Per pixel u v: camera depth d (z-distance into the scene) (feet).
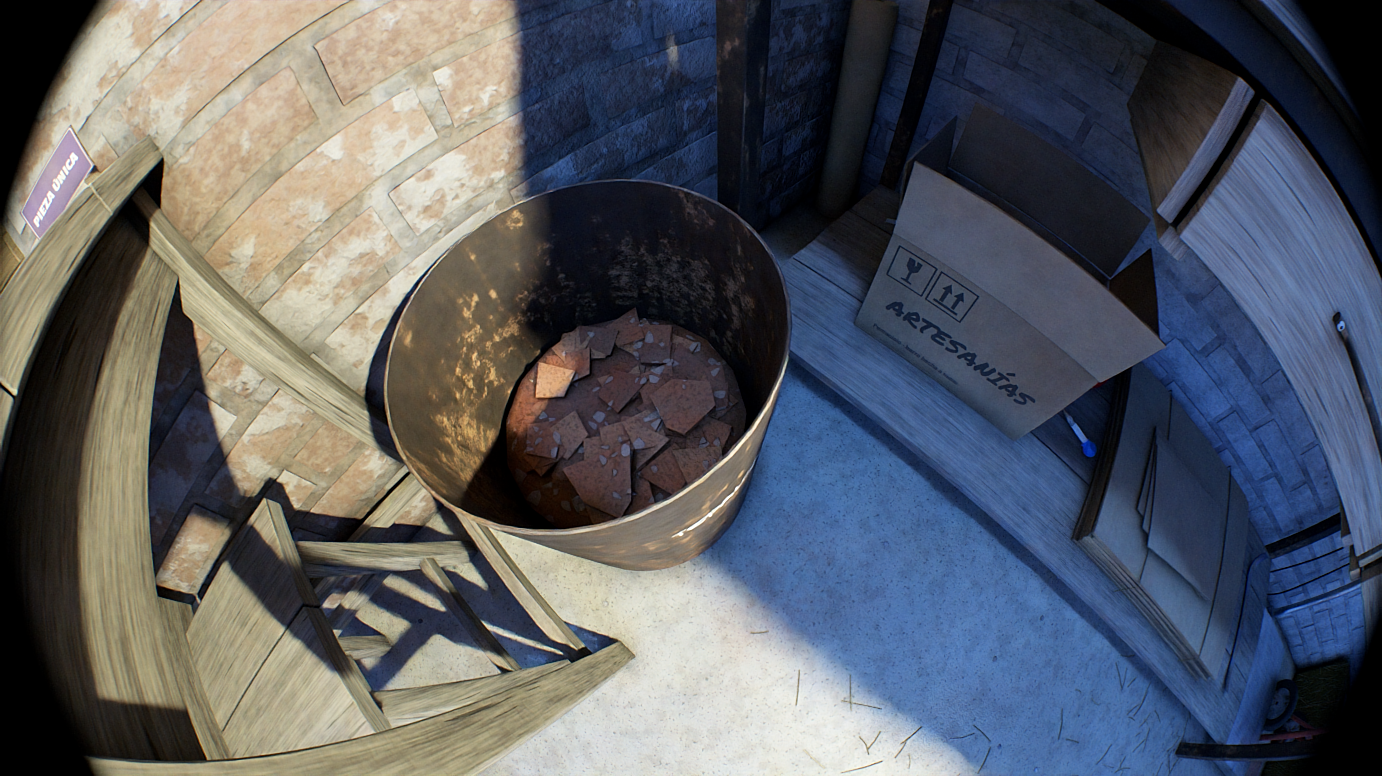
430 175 1.194
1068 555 1.606
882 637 1.976
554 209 1.541
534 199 1.463
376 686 1.803
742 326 1.786
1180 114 0.401
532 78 1.226
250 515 1.176
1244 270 0.324
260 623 0.708
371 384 1.509
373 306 1.320
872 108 2.520
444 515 2.376
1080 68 1.352
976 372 1.854
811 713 1.806
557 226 1.619
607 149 1.738
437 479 1.082
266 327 0.898
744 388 2.152
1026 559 2.083
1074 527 1.670
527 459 1.724
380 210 1.129
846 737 1.719
